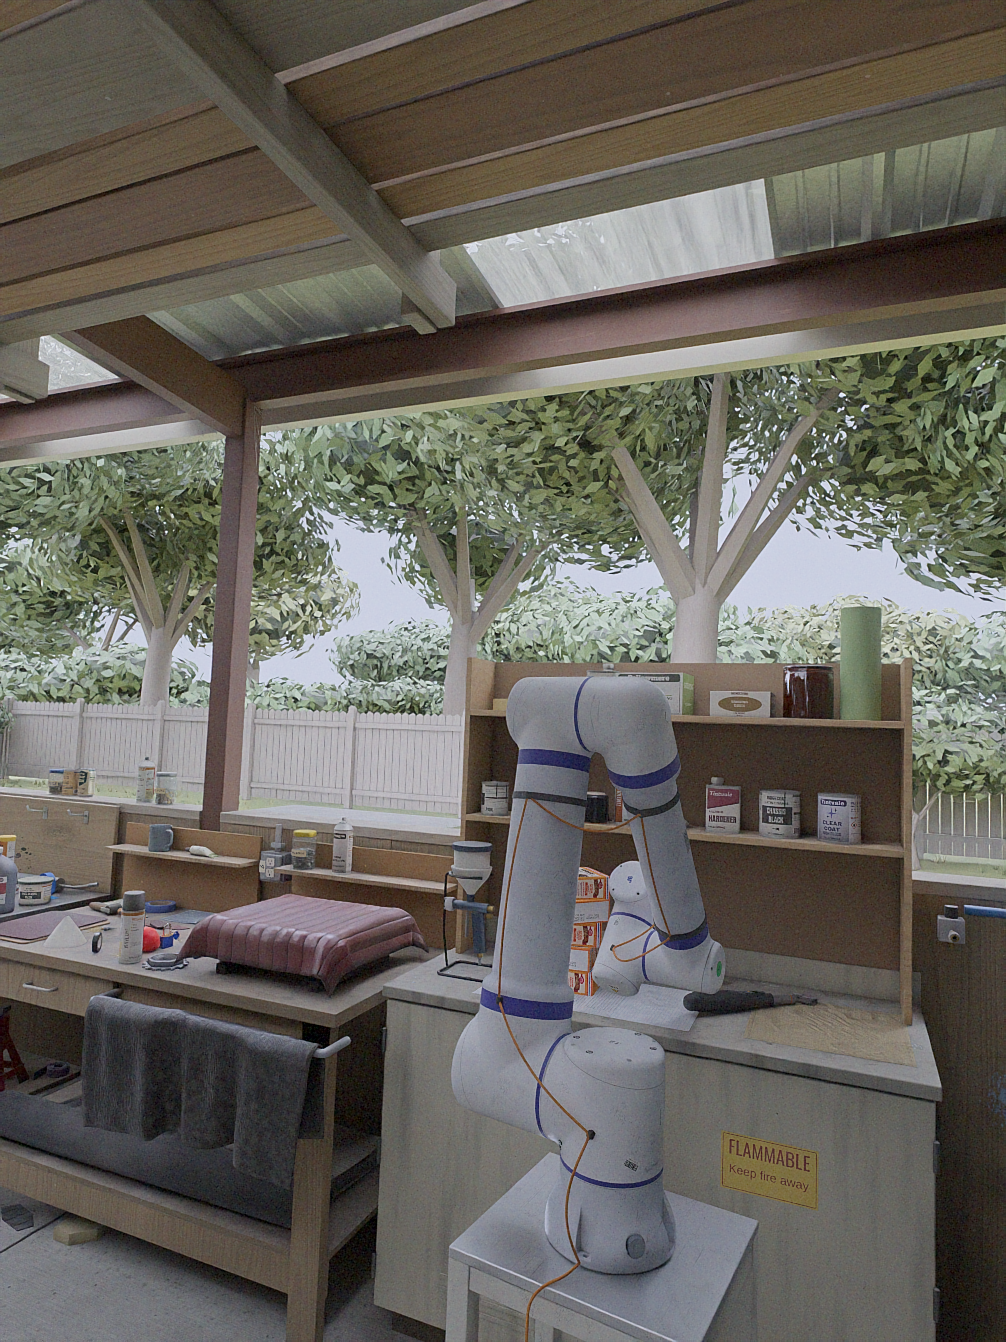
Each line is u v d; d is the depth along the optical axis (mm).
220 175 1400
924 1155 1660
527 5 1049
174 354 2966
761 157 1307
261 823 3088
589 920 2175
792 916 2302
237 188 1432
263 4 1062
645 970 1646
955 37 1076
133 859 3280
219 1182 2268
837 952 2250
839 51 1101
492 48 1117
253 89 1132
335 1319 2191
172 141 1321
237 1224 2230
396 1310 2083
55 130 1306
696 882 1540
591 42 1102
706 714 2440
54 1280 2301
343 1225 2244
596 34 1088
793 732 2340
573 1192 1227
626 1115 1206
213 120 1271
